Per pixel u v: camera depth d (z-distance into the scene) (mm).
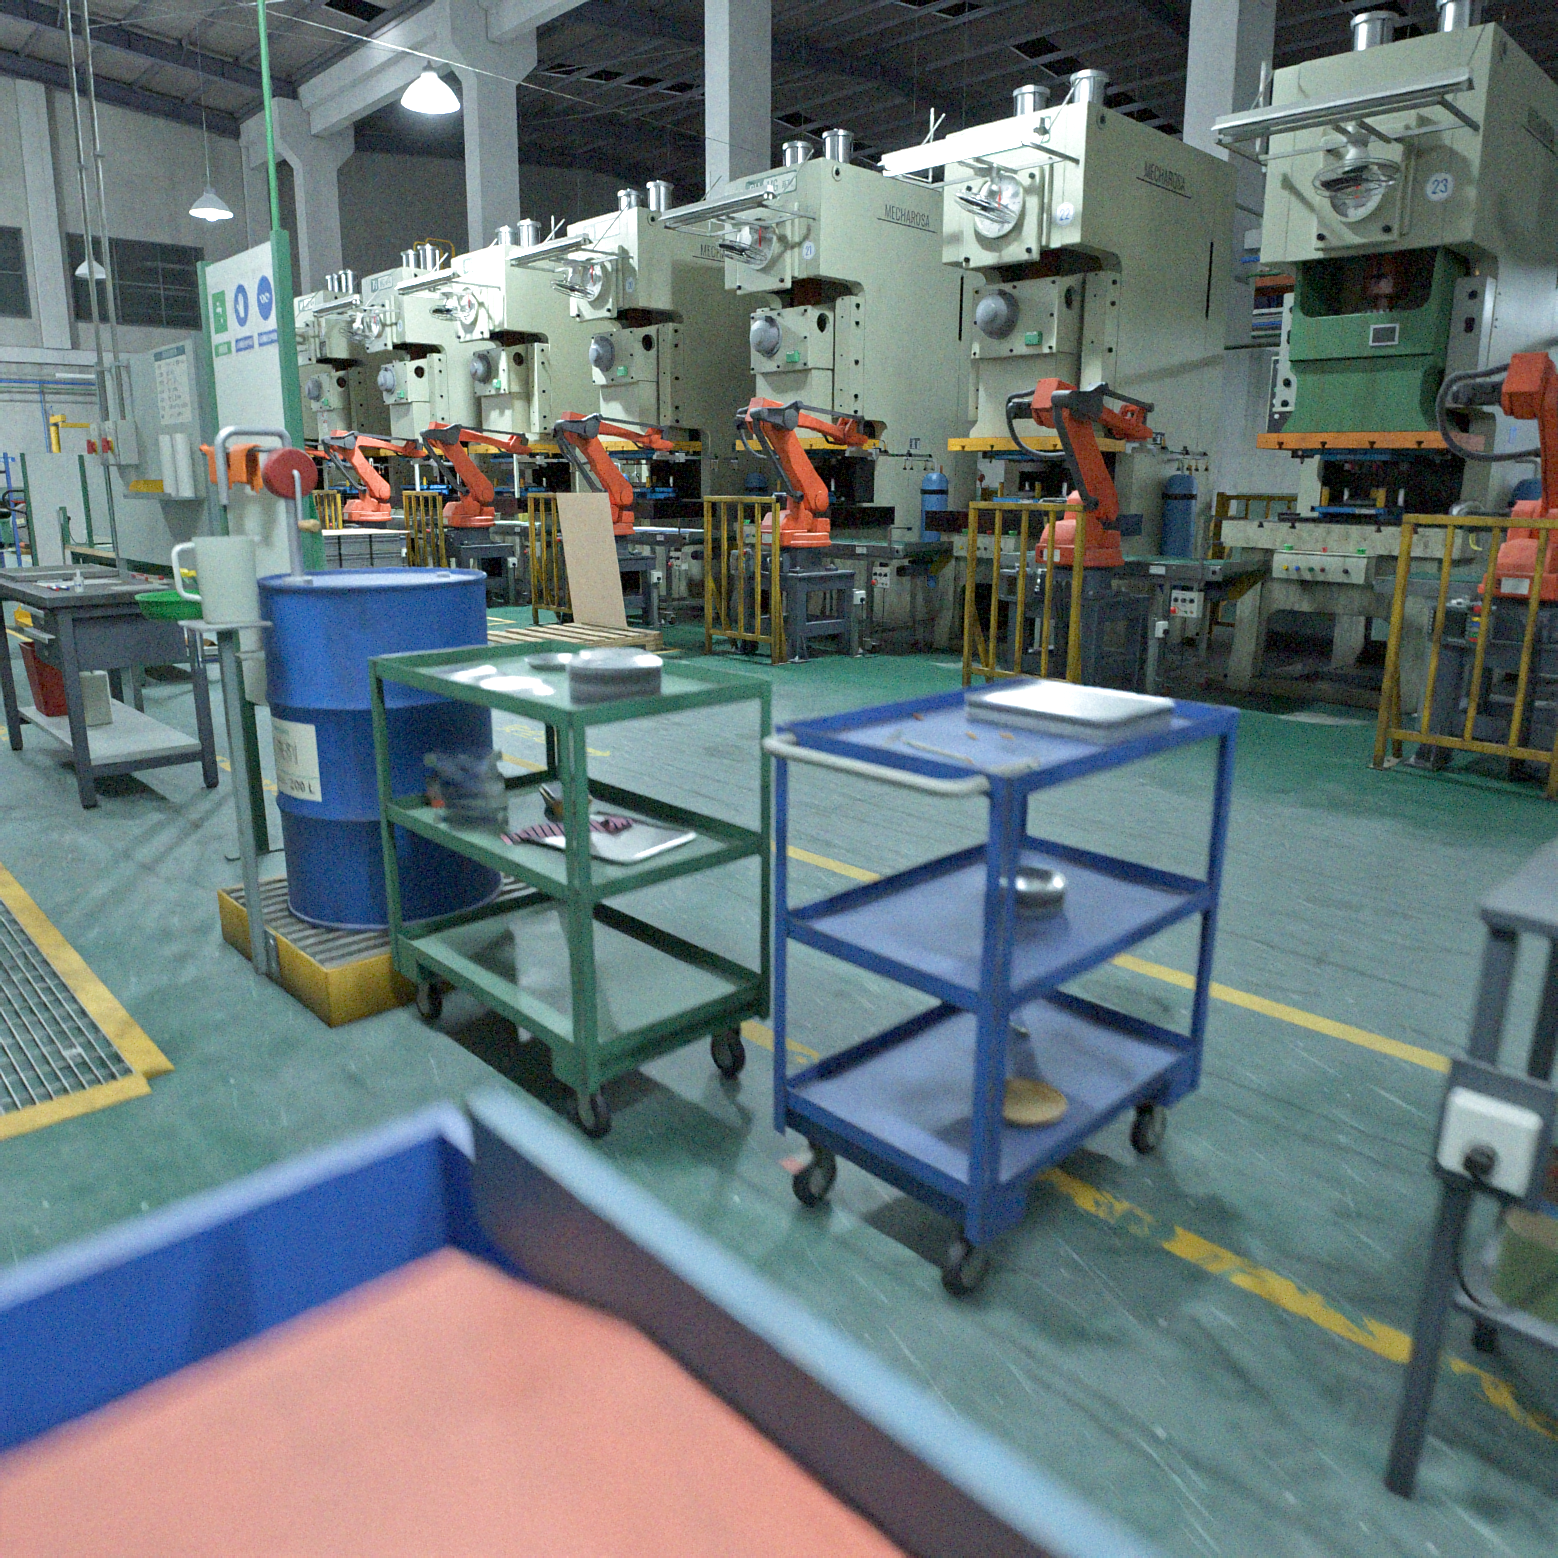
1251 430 12128
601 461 9918
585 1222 484
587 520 9602
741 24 14015
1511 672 7776
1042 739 1943
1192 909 2049
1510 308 6533
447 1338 495
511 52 18275
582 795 2040
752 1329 408
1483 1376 1648
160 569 7932
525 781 2893
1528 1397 1605
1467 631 5013
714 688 2217
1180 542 8720
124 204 23878
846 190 9209
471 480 11690
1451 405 6394
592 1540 370
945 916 2046
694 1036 2381
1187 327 8648
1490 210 6024
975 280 10511
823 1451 390
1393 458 6613
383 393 15050
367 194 27387
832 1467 388
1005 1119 1948
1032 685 2230
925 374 10260
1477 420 6753
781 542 8221
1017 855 1606
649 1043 2296
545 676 2535
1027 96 8087
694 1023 2374
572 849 2055
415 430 14755
